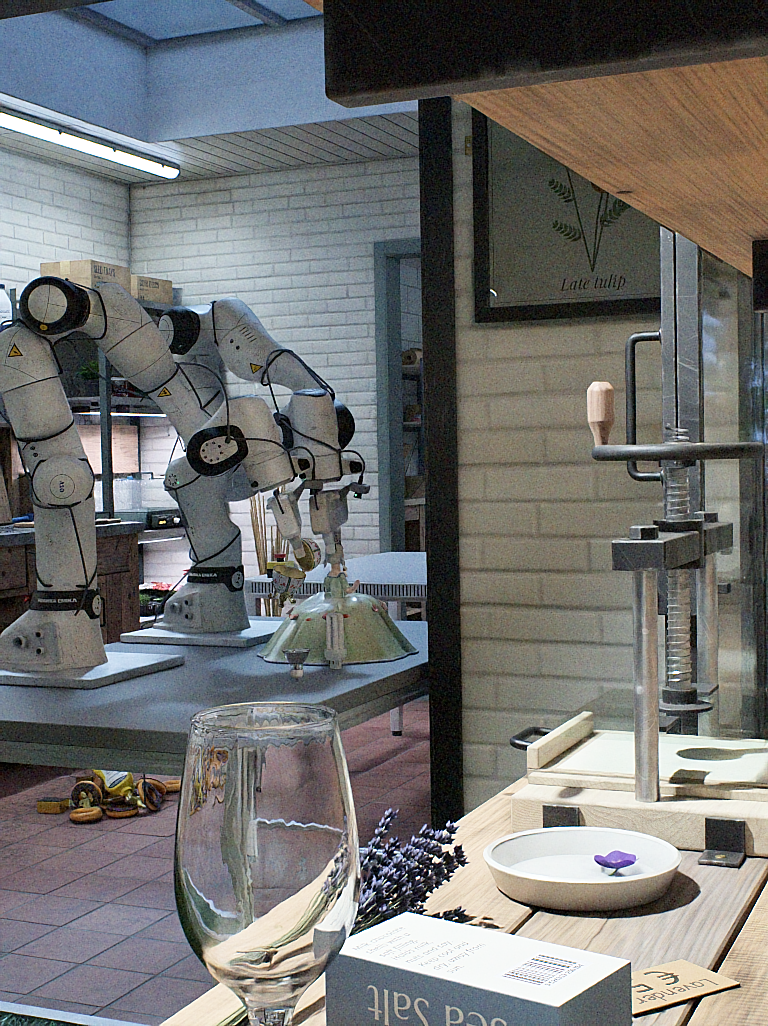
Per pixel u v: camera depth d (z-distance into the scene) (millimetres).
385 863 869
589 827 1017
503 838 994
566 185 2530
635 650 1056
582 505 2557
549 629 2590
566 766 1140
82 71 5908
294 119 6067
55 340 2683
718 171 422
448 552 2648
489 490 2624
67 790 5128
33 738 2197
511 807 1087
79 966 3345
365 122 6035
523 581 2605
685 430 1154
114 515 6694
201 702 2345
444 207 2622
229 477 3157
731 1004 748
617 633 2539
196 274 7149
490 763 2646
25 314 2571
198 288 7150
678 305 1414
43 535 2635
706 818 1025
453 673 2655
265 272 6996
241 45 6150
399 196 6703
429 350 2646
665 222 518
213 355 3176
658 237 2470
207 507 3125
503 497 2613
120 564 6014
